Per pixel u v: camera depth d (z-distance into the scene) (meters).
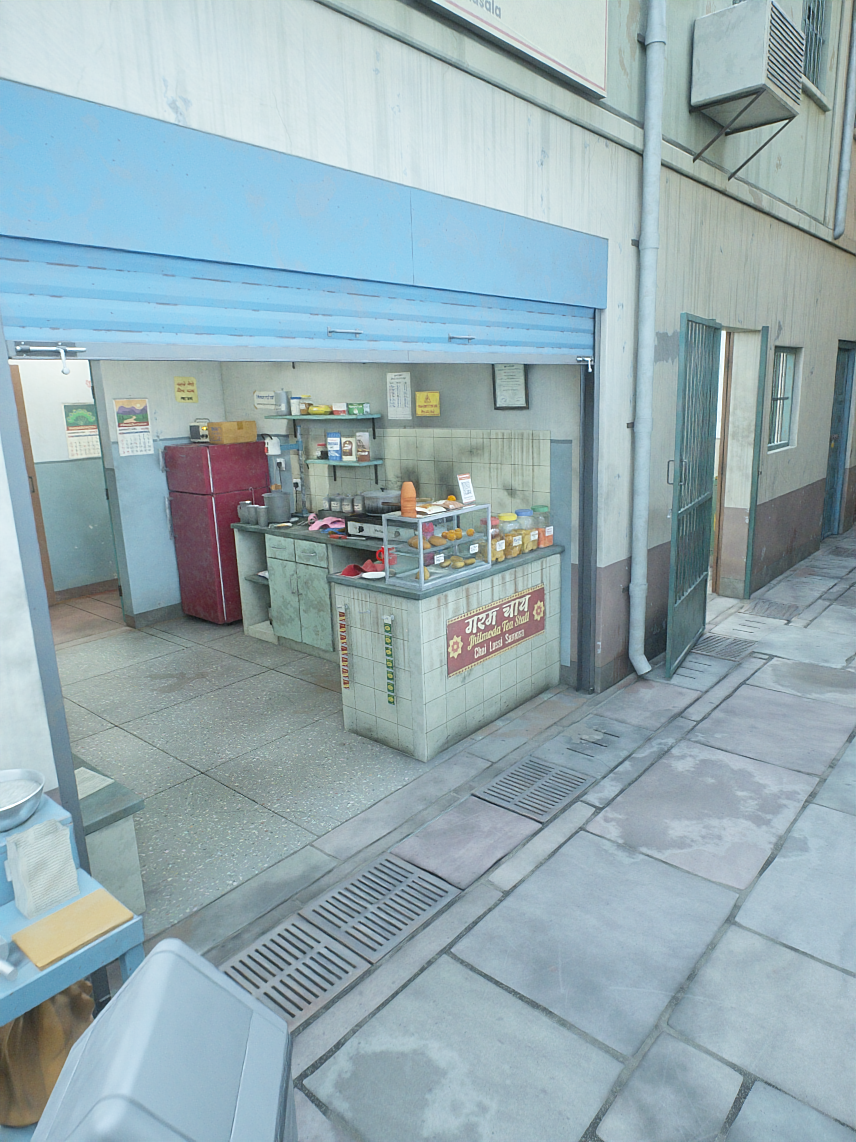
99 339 1.937
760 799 3.155
